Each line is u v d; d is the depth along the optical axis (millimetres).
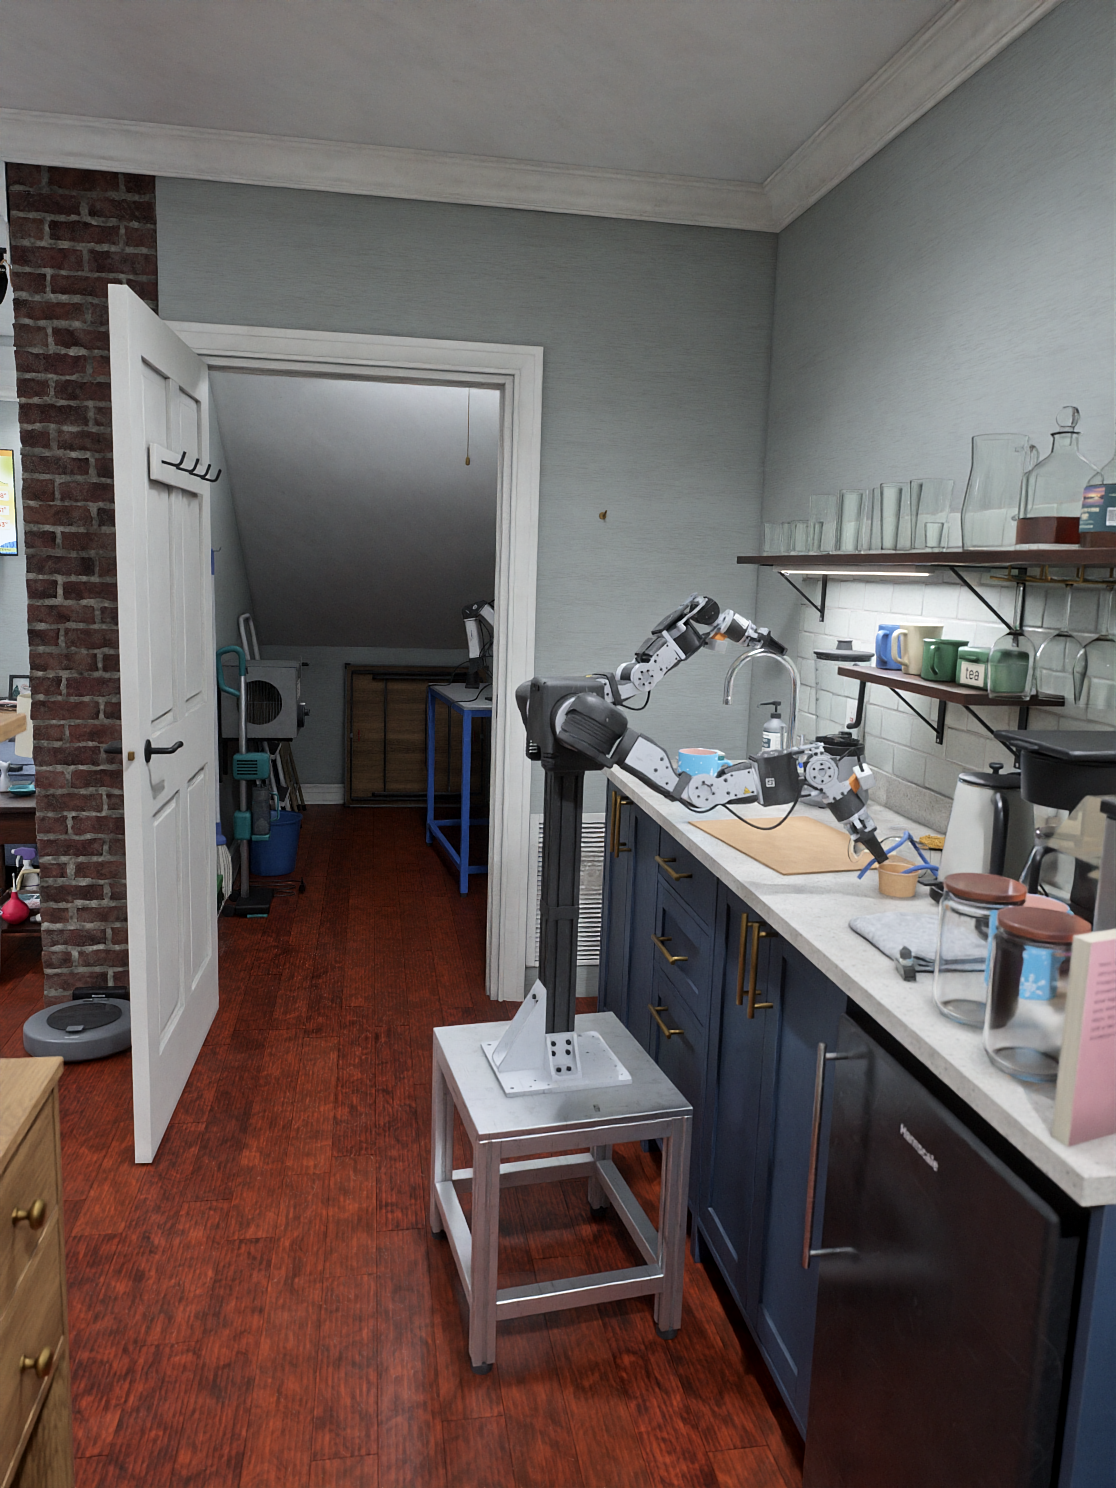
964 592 2291
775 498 3391
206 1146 2667
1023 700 1939
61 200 3031
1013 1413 1111
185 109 2856
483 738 6554
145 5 2324
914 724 2498
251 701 4640
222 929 4233
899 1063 1372
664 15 2292
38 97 2812
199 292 3127
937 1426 1259
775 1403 1900
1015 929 1176
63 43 2510
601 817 3584
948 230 2381
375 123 2904
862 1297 1451
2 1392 1192
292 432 4627
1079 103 1941
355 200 3157
